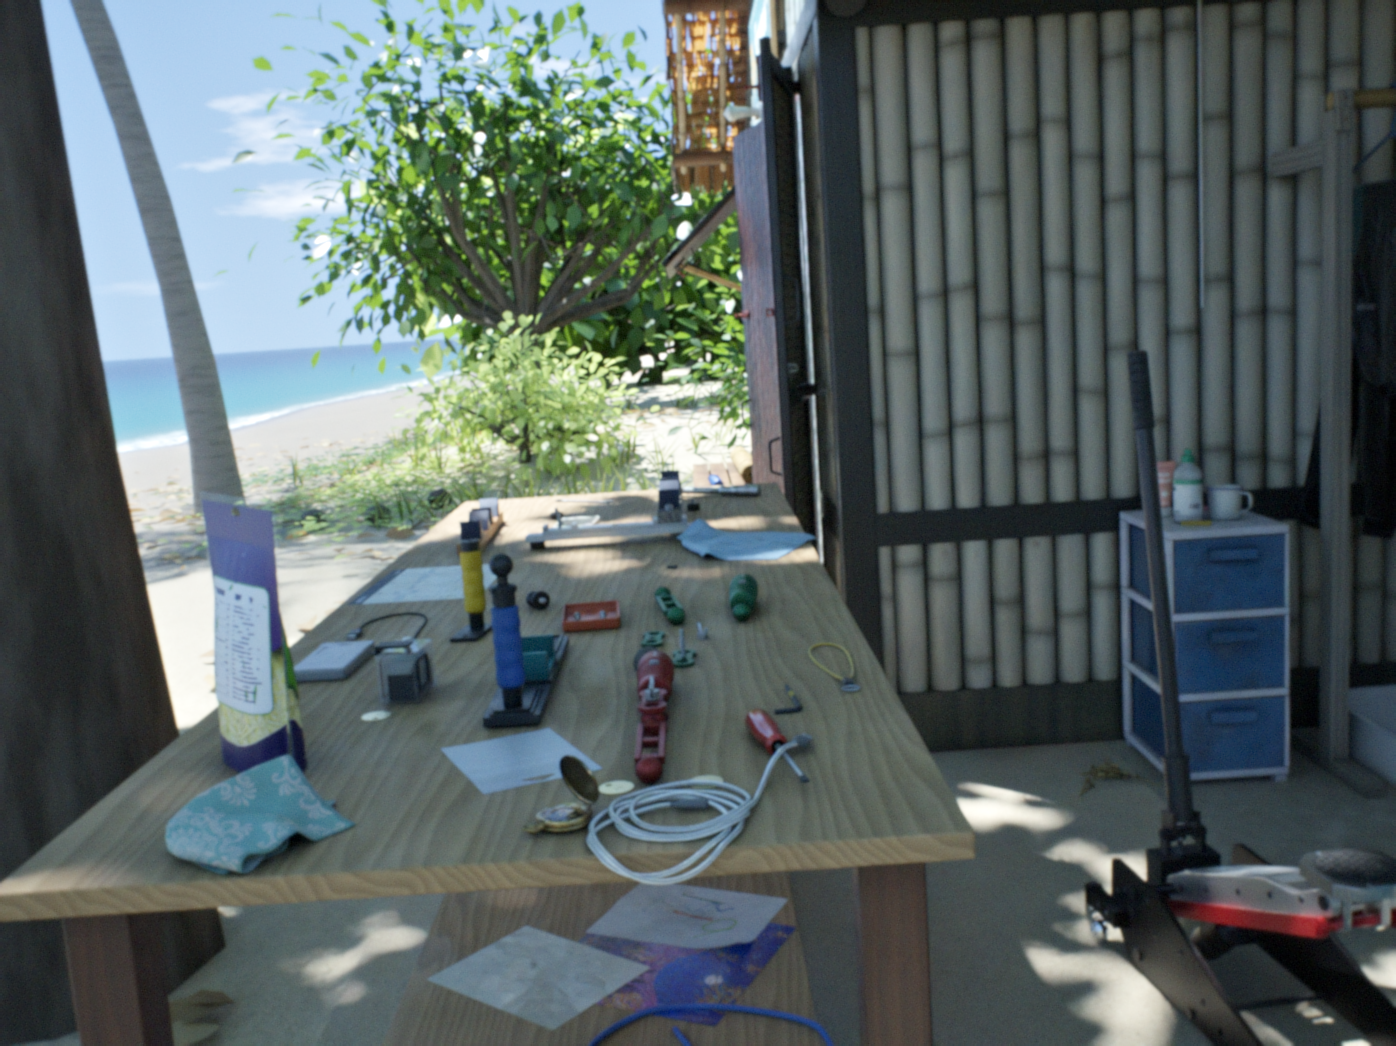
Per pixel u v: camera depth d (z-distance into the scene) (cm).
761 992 196.9
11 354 236.5
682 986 200.0
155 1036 113.2
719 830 106.4
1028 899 271.2
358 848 108.8
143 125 1102.0
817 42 337.2
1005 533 355.5
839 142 340.3
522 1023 192.4
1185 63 338.9
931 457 353.4
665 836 106.2
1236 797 317.8
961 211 343.8
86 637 246.5
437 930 224.5
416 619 196.4
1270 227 346.2
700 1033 186.6
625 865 104.3
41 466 240.8
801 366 409.3
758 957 207.6
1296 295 349.8
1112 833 301.7
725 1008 192.1
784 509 283.6
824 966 248.9
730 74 702.6
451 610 201.2
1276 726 323.2
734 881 236.4
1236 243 347.1
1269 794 318.3
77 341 248.2
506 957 213.0
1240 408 352.8
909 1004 111.3
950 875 285.1
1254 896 210.0
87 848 112.6
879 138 342.1
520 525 285.3
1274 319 348.9
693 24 661.9
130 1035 111.0
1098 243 345.9
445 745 134.8
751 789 116.5
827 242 344.2
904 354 348.8
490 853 106.0
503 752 131.3
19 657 238.9
